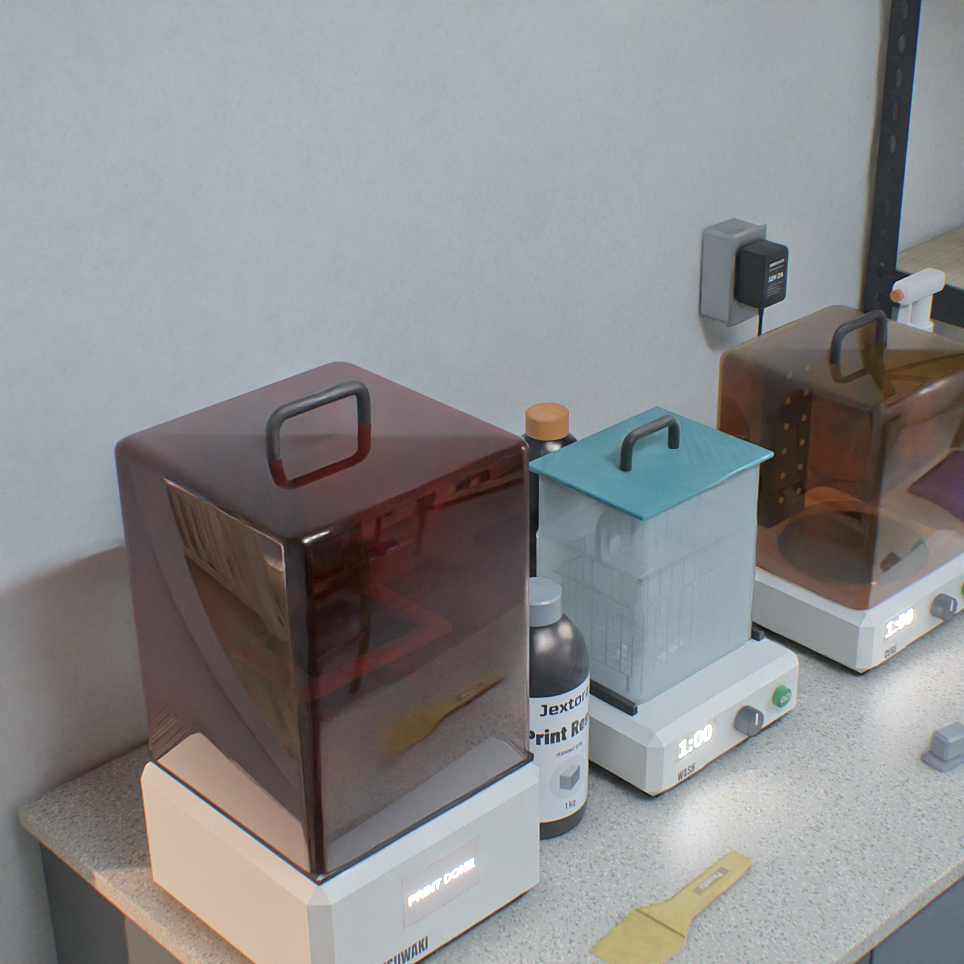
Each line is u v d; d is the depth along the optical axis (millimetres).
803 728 1615
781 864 1447
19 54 1323
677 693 1543
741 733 1570
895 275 2153
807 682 1682
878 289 2175
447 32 1607
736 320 1971
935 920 1489
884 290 2169
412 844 1286
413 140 1620
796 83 1986
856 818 1499
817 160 2061
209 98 1453
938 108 2200
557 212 1784
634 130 1824
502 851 1357
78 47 1355
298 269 1576
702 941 1368
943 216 2289
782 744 1594
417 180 1640
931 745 1567
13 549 1462
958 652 1724
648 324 1942
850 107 2072
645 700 1524
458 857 1320
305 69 1510
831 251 2140
